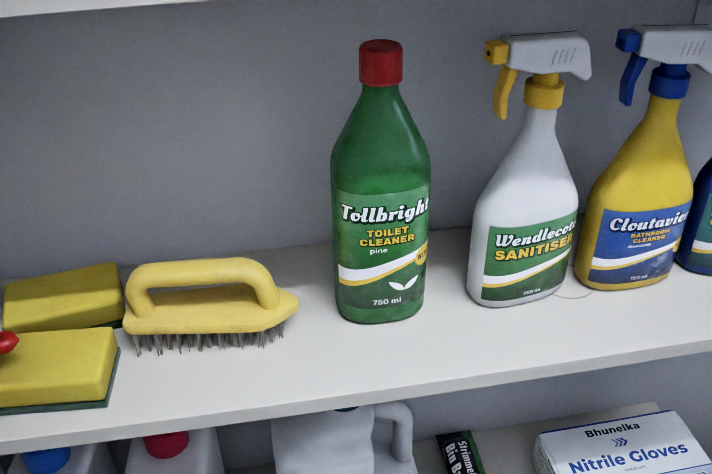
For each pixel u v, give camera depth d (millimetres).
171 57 633
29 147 657
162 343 641
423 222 615
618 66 721
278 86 668
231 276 608
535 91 573
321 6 631
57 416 578
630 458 905
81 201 700
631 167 631
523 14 669
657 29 562
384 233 604
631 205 641
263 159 710
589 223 674
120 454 924
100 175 687
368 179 572
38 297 654
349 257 622
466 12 658
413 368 620
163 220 730
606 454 912
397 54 535
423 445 1010
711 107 772
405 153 570
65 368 576
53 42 605
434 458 991
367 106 557
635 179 633
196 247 756
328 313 683
